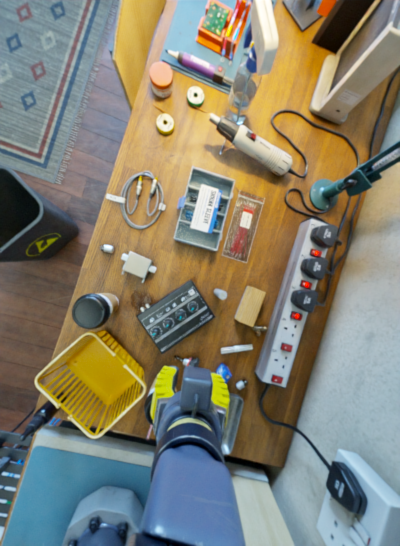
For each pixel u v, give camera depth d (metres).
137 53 0.490
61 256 1.123
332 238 0.439
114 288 0.451
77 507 0.437
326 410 0.446
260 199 0.487
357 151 0.508
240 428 0.492
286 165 0.449
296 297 0.435
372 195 0.504
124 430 0.460
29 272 1.106
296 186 0.497
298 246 0.475
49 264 1.117
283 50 0.486
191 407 0.138
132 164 0.450
